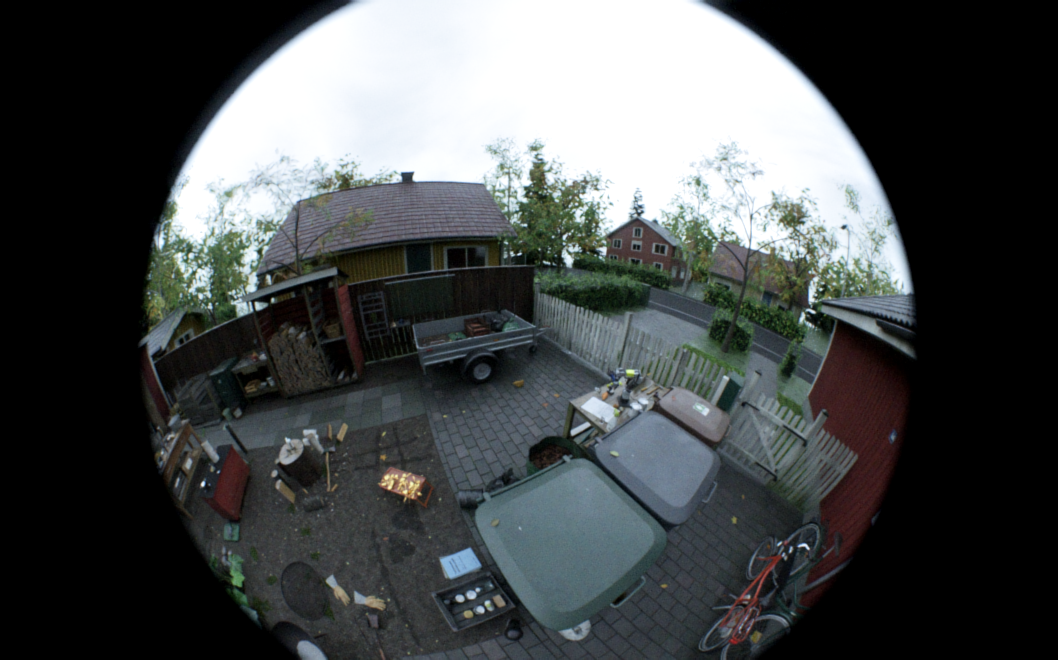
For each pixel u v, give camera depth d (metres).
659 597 0.760
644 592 0.854
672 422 1.481
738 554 0.796
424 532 1.399
